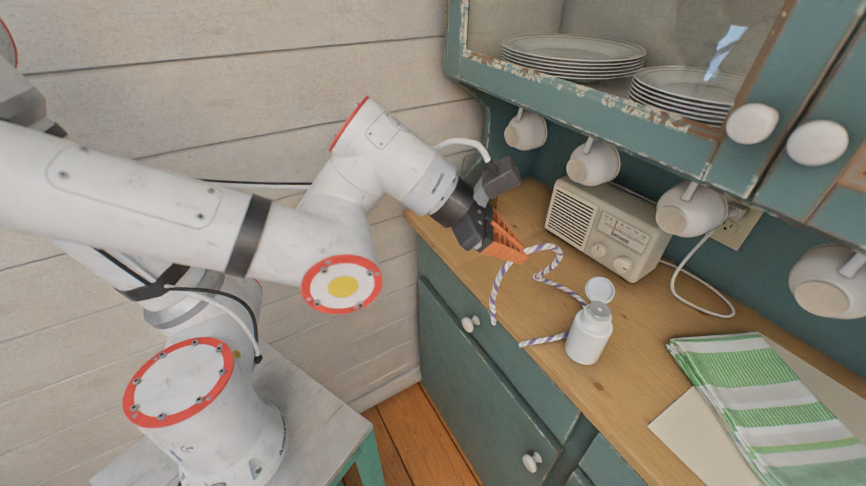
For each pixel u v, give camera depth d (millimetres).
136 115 565
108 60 515
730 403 524
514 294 709
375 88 742
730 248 682
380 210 920
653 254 687
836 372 580
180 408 400
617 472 540
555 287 726
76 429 801
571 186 765
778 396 534
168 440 404
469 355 893
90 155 266
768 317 663
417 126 844
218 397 416
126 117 559
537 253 809
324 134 739
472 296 777
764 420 506
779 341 627
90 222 259
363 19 661
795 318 627
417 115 828
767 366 571
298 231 334
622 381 565
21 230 253
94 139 553
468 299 799
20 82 340
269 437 527
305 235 336
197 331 484
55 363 702
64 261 618
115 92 537
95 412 804
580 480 640
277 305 910
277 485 523
